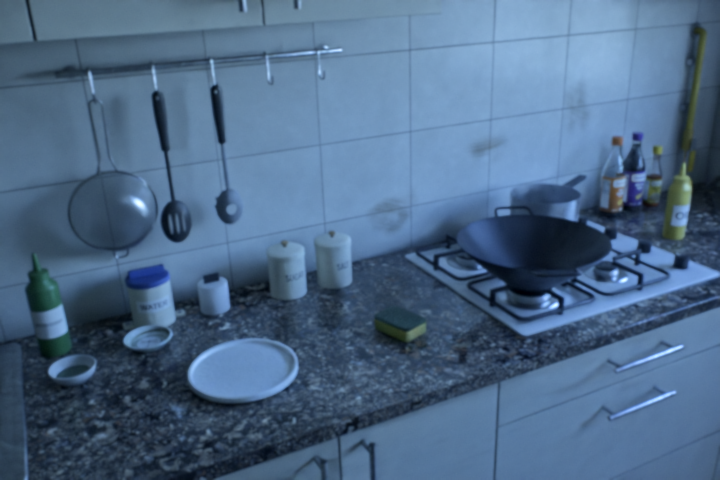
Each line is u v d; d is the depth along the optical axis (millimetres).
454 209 1852
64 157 1366
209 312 1505
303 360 1314
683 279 1573
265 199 1592
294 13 1143
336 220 1697
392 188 1740
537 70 1824
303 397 1199
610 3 1860
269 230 1623
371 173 1698
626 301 1481
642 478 1677
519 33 1759
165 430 1125
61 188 1383
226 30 1426
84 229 1341
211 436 1106
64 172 1375
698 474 1794
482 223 1596
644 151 2111
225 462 1052
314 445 1173
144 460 1056
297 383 1241
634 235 1855
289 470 1166
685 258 1616
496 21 1716
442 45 1669
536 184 1837
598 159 2033
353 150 1654
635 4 1901
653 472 1691
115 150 1406
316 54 1491
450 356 1308
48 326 1333
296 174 1607
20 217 1366
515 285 1438
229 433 1111
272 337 1403
